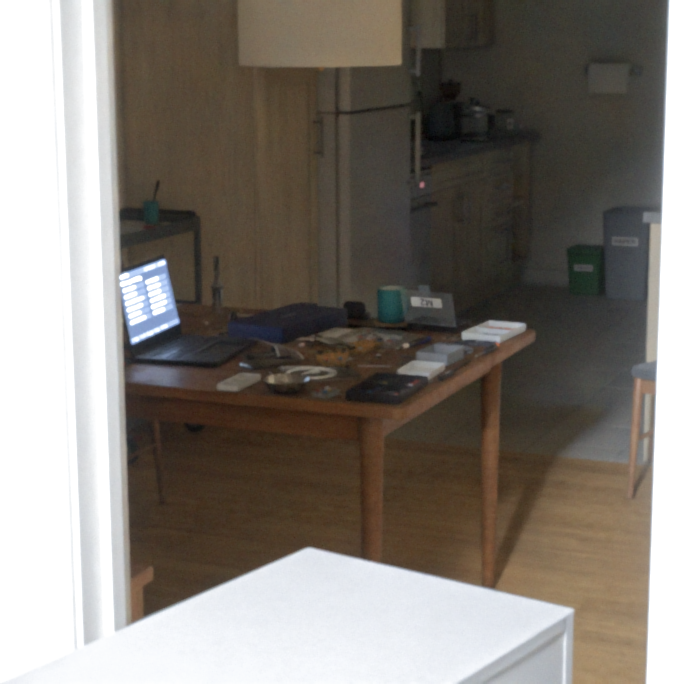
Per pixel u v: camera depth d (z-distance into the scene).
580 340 8.134
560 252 9.710
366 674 1.335
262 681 1.322
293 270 6.728
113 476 1.799
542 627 1.436
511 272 9.650
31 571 1.781
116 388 1.791
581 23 9.412
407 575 1.571
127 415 3.939
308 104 6.739
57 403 1.731
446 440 6.234
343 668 1.348
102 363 1.765
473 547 4.979
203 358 4.044
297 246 6.746
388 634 1.421
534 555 4.903
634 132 9.403
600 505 5.399
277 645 1.398
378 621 1.452
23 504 1.786
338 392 3.723
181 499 5.487
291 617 1.462
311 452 6.070
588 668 4.055
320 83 6.795
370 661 1.362
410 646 1.394
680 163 0.574
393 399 3.612
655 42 9.262
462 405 6.791
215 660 1.366
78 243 1.722
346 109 6.770
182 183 6.489
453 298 8.740
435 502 5.440
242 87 6.307
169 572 4.768
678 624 0.605
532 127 9.640
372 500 3.701
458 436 6.292
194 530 5.156
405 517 5.279
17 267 1.716
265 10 3.833
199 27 6.334
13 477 1.785
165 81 6.437
